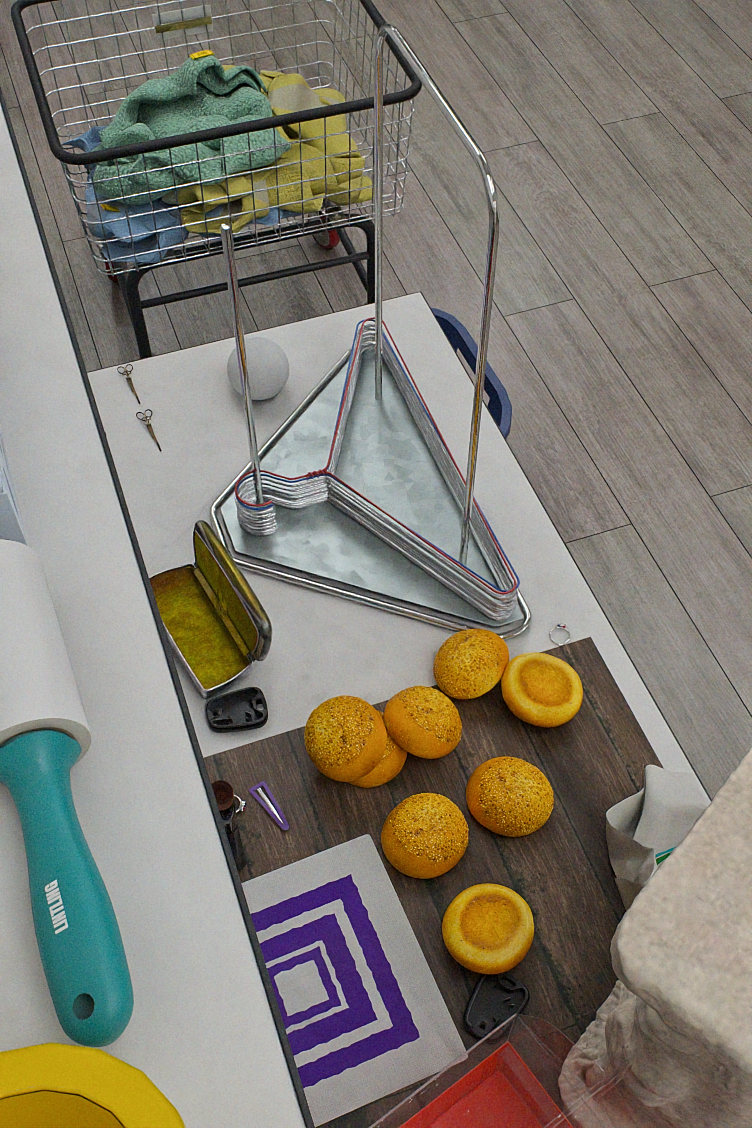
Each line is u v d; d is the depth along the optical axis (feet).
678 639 7.161
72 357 2.232
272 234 7.518
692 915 2.057
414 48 11.042
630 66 10.847
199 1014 1.518
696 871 2.111
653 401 8.338
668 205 9.641
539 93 10.597
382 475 4.177
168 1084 1.469
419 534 4.020
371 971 3.174
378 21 7.263
